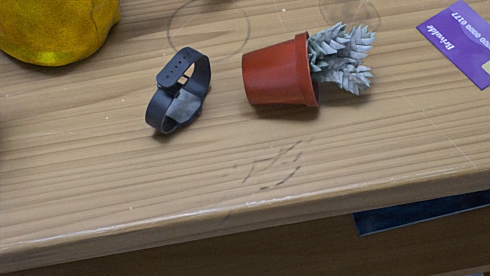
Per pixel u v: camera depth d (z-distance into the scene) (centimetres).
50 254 81.7
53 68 89.7
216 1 93.3
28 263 82.2
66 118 86.7
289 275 110.8
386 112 86.0
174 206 81.7
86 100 87.7
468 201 114.5
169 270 111.6
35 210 81.9
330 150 84.1
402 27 90.9
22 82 88.9
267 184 82.5
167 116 85.5
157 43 90.8
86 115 86.8
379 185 82.3
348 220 114.3
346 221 114.2
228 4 93.1
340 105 86.5
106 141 85.3
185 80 88.5
